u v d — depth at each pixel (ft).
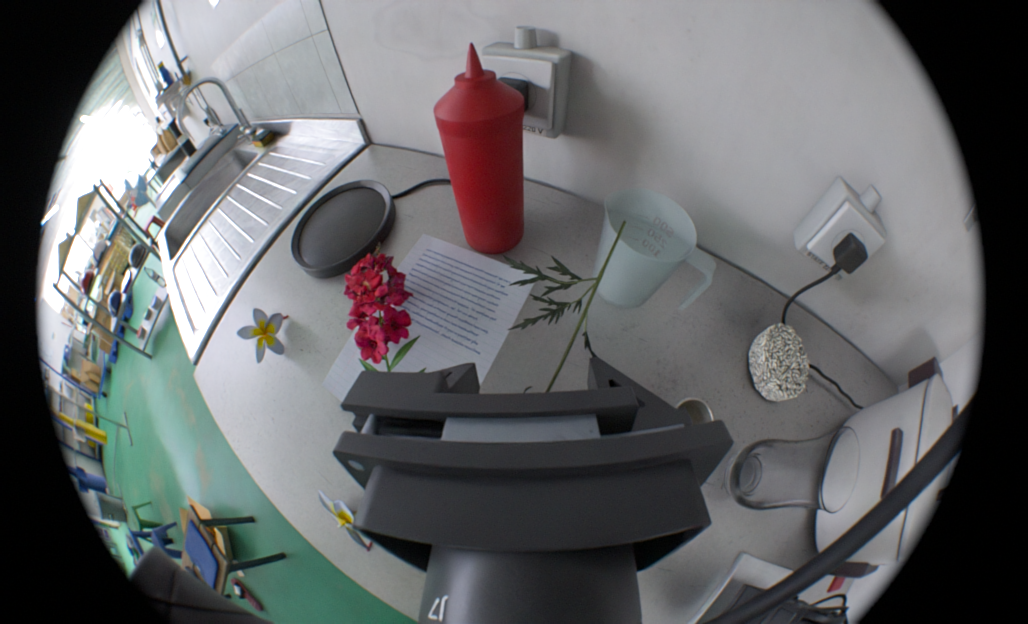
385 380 0.283
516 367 0.976
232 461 3.000
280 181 1.658
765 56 0.417
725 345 0.963
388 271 1.028
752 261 1.080
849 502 0.346
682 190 1.039
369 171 1.524
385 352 0.884
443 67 1.034
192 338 1.057
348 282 1.013
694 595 0.517
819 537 0.414
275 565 2.209
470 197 0.913
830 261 0.653
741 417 0.827
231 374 0.964
